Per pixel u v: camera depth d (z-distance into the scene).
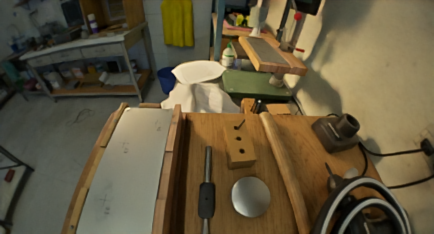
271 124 0.292
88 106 1.489
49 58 1.029
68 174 0.903
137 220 0.133
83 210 0.127
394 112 0.201
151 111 0.256
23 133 1.077
